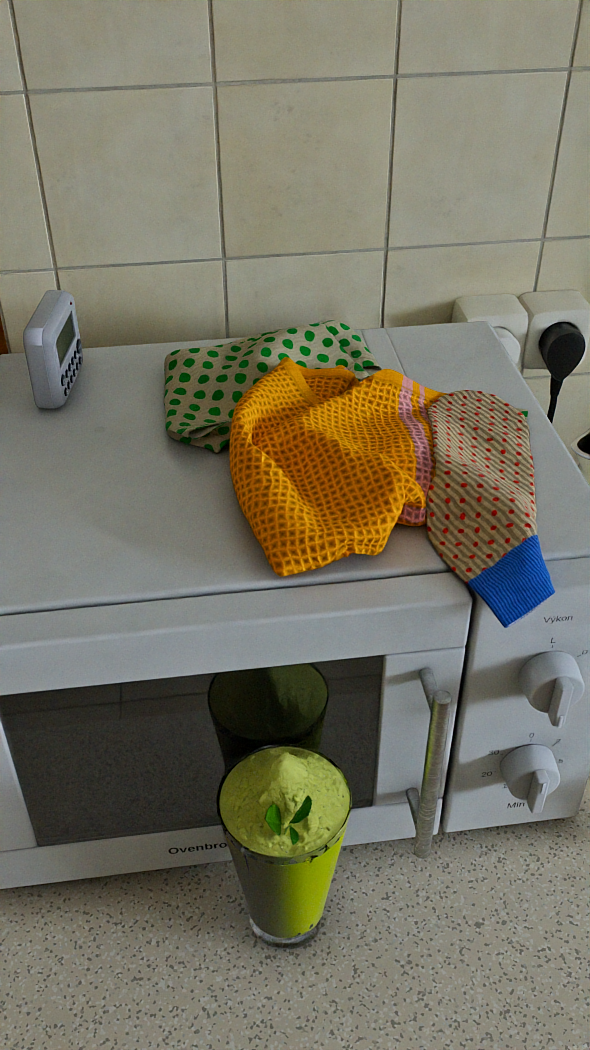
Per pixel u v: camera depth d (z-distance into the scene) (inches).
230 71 31.96
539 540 25.80
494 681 26.22
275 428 27.43
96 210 34.18
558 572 24.94
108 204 34.10
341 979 27.57
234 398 30.18
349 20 31.50
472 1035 26.39
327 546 24.18
